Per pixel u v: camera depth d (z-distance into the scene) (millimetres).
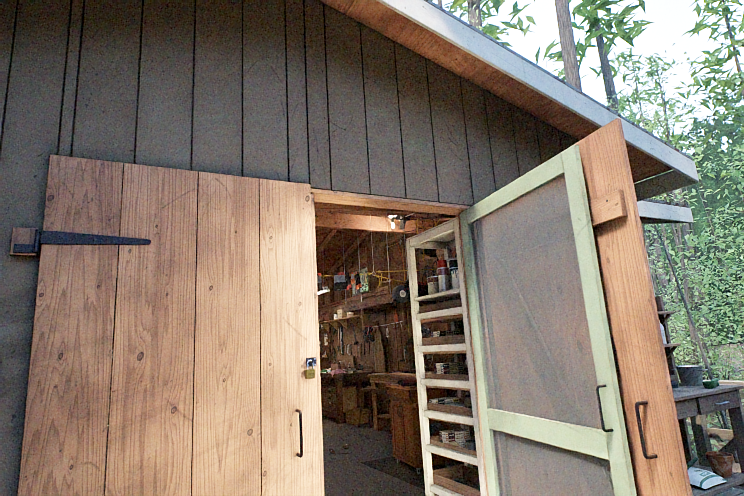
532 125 2873
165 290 1680
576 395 1771
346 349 9639
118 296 1607
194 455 1609
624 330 1557
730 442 3820
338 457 5786
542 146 2874
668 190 3236
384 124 2337
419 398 2986
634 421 1517
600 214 1632
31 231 1531
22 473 1389
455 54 2520
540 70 2524
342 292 10098
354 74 2317
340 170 2158
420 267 7388
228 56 2019
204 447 1629
